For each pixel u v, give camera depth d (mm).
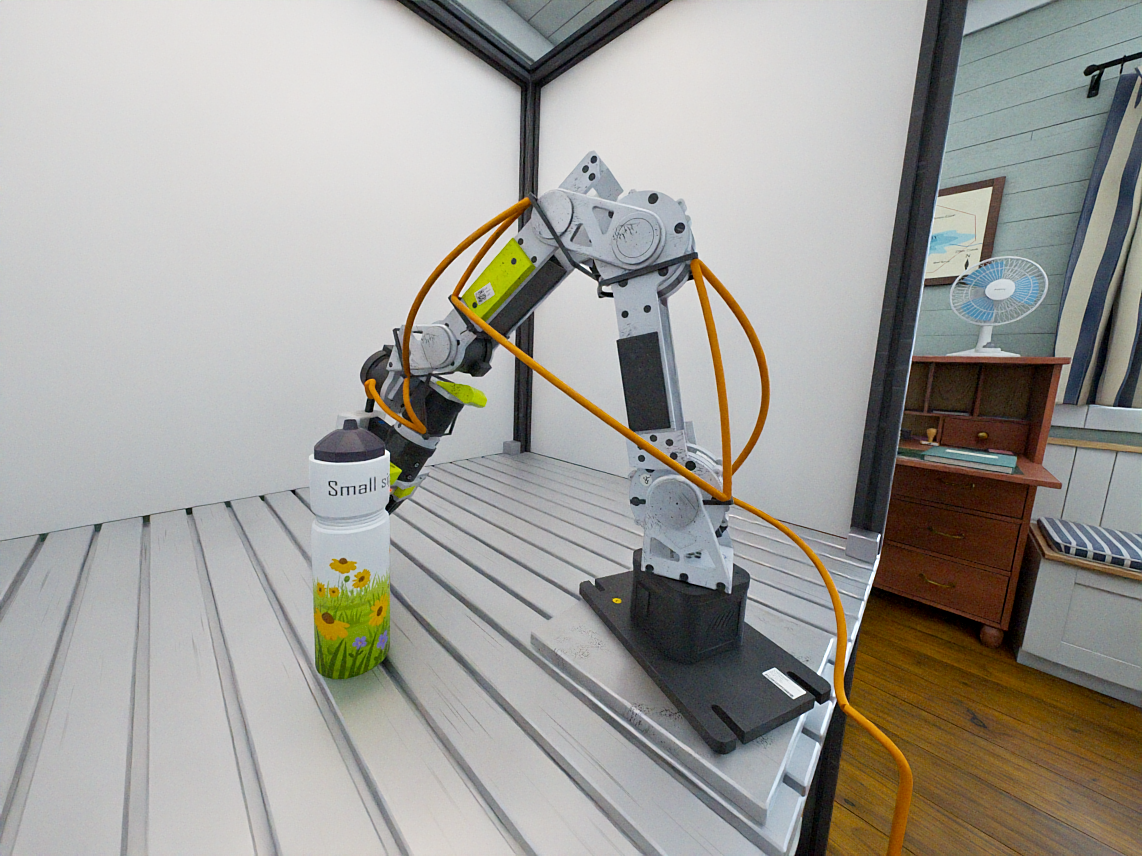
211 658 353
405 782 256
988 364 1625
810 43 648
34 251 540
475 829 232
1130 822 952
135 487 637
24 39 515
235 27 657
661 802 250
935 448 1514
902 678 1375
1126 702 1309
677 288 372
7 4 504
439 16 861
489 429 1138
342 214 802
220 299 684
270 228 721
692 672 326
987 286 1550
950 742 1141
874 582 1780
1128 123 1441
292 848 220
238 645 370
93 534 594
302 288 768
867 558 579
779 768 260
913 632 1624
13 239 527
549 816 240
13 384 541
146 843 221
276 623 402
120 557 517
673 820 240
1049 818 953
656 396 336
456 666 354
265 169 706
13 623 388
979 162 1759
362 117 807
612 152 930
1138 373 1440
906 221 553
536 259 377
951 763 1080
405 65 855
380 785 254
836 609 327
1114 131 1466
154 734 282
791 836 239
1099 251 1494
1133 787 1034
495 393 1137
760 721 283
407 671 346
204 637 379
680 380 850
